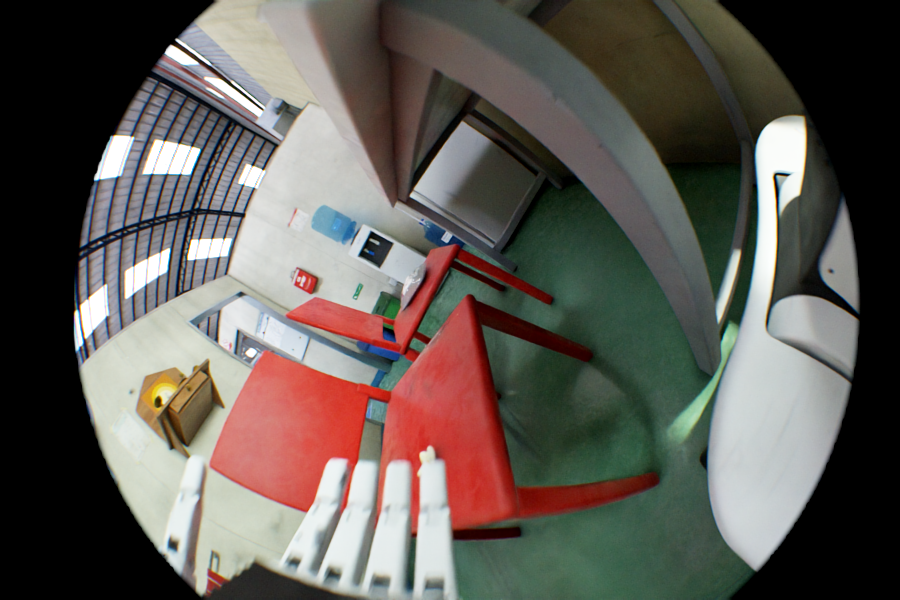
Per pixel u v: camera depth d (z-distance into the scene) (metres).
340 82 0.086
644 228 0.141
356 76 0.095
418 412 0.424
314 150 1.857
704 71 0.158
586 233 0.894
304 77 0.079
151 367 0.504
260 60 0.706
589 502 0.214
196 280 6.835
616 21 0.203
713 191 0.403
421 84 0.131
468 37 0.064
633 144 0.101
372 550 0.059
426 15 0.054
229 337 2.119
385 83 0.137
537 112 0.102
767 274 0.090
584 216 0.945
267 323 2.248
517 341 0.994
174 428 0.423
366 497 0.091
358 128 0.161
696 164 0.466
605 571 0.243
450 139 1.150
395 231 2.399
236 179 6.848
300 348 2.463
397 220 2.368
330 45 0.052
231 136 4.978
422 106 0.166
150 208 2.120
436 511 0.088
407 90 0.145
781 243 0.081
